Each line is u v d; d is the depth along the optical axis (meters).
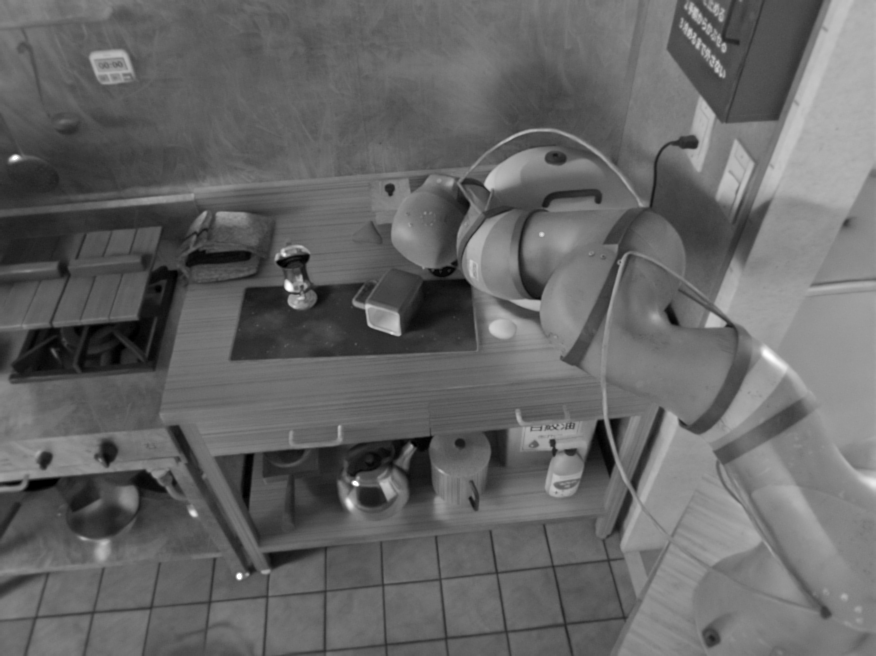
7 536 1.725
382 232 1.568
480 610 1.751
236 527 1.612
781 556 0.762
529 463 1.841
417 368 1.289
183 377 1.284
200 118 1.447
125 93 1.388
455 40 1.379
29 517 1.761
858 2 0.762
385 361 1.302
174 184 1.561
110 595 1.791
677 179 1.307
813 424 0.747
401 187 1.557
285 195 1.590
